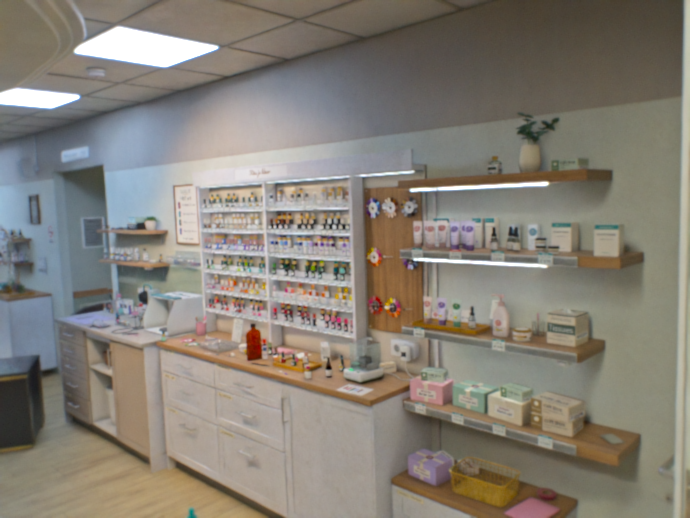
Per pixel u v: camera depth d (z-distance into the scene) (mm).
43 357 6401
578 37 2325
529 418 2447
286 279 3537
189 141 4294
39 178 6367
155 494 3700
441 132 2808
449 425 2933
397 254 3022
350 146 3217
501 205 2627
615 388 2356
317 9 2604
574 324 2263
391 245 3044
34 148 6387
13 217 7065
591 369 2416
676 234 2154
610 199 2302
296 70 3450
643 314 2258
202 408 3668
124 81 3921
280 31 2914
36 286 6744
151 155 4687
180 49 3174
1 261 7000
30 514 3504
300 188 3454
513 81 2529
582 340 2311
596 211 2343
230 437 3477
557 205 2451
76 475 4001
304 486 3051
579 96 2344
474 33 2636
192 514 1653
